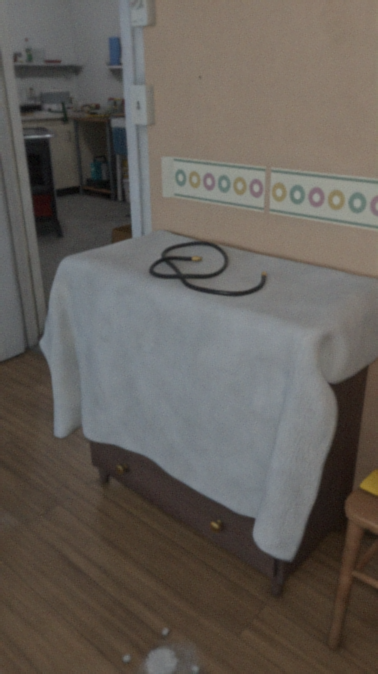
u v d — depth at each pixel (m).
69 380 1.827
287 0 1.474
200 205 1.885
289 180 1.633
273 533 1.373
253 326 1.281
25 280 2.943
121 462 1.866
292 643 1.473
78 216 5.830
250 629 1.510
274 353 1.263
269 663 1.425
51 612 1.567
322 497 1.598
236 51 1.617
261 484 1.438
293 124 1.571
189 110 1.791
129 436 1.730
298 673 1.402
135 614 1.556
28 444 2.270
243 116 1.668
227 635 1.495
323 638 1.485
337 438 1.564
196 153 1.827
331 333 1.237
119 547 1.773
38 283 3.084
